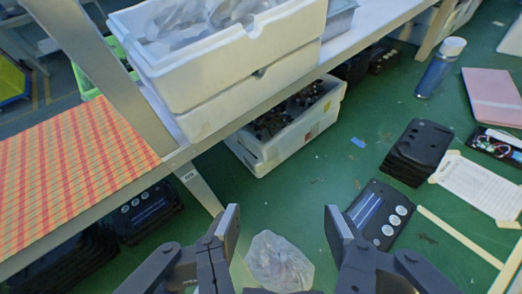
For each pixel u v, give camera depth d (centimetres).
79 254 53.8
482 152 67.3
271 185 70.5
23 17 259.7
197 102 34.4
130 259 61.7
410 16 62.6
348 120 83.8
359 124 81.8
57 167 39.0
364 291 6.9
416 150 58.6
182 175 43.3
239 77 35.3
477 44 103.2
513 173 62.5
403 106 84.5
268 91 42.3
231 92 36.2
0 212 34.3
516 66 90.2
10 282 48.7
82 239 53.8
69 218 32.0
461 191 61.2
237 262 57.5
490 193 59.8
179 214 64.6
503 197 58.7
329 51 51.9
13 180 38.4
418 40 107.7
